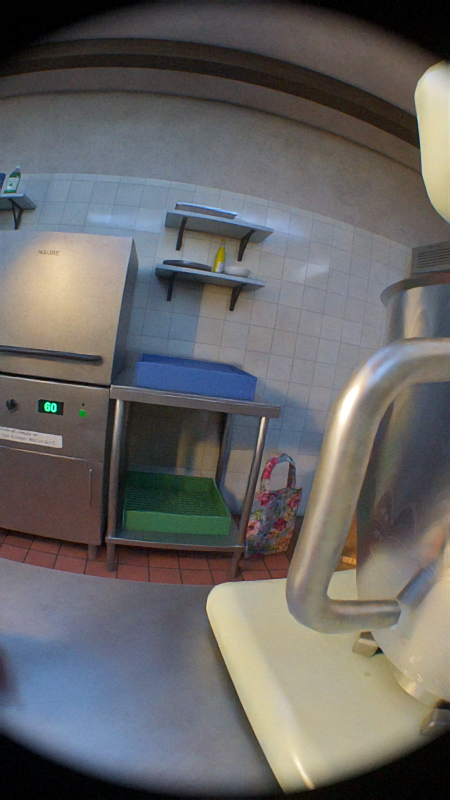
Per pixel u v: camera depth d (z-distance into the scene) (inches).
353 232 85.18
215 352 84.70
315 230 83.43
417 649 3.65
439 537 3.52
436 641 3.32
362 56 42.21
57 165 69.07
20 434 53.35
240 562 70.94
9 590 8.50
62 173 69.79
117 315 53.13
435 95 4.65
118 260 51.59
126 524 62.49
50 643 7.04
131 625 8.68
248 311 84.31
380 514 4.79
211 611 8.47
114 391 53.56
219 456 86.79
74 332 52.36
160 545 60.48
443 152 4.96
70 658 6.75
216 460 89.44
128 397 54.10
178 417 85.88
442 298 3.85
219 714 5.89
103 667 6.79
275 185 79.66
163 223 77.07
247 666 6.18
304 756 3.57
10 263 48.21
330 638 6.99
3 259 47.80
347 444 3.07
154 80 62.72
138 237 76.70
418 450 4.15
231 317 83.88
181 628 8.97
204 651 8.14
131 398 54.20
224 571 66.93
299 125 77.12
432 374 3.19
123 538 59.31
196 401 56.05
